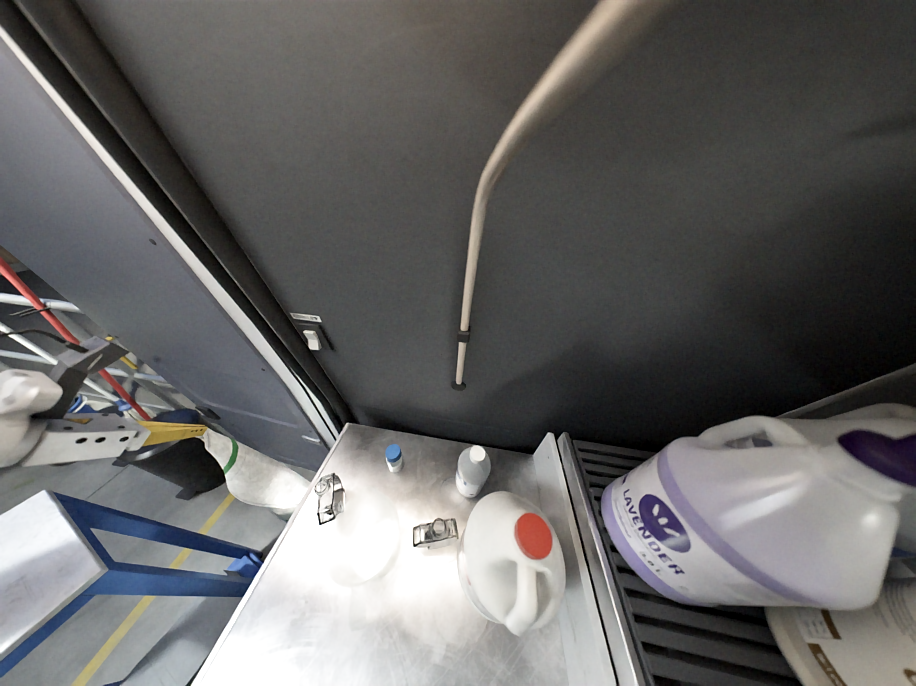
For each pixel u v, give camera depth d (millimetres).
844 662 220
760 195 192
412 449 606
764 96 155
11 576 386
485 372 443
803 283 237
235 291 373
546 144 190
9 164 403
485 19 151
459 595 398
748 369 332
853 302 242
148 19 175
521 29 151
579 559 353
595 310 301
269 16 164
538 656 351
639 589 298
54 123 335
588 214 222
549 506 472
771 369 325
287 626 362
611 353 352
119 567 428
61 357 271
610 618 291
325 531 460
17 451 241
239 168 242
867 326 259
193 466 1151
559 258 258
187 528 1147
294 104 197
